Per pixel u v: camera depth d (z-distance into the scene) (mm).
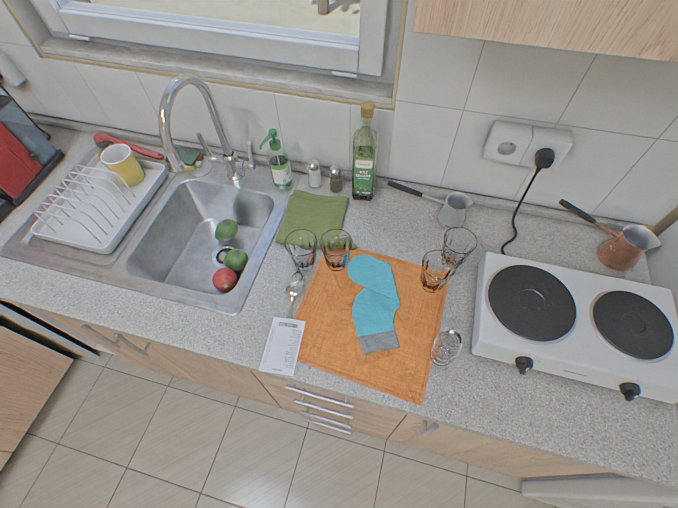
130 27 936
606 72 689
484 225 992
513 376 778
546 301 782
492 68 738
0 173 991
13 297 902
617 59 667
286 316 861
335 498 1420
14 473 1487
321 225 991
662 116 727
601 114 755
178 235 1138
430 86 803
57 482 1467
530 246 953
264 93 935
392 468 1471
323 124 967
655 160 806
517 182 955
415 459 1486
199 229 1216
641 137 772
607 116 755
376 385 772
